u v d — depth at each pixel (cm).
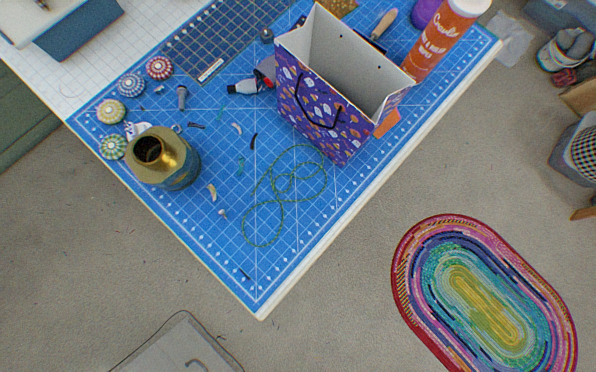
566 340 139.5
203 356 115.6
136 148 47.1
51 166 149.6
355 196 58.2
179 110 58.8
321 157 59.7
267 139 60.1
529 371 136.0
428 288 142.4
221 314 137.3
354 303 140.4
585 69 157.9
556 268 147.3
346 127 43.2
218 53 64.0
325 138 52.9
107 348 132.6
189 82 62.3
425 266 144.6
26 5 54.8
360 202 58.3
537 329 140.1
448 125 162.2
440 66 65.2
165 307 137.1
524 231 150.8
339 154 53.9
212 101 61.5
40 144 151.8
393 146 60.8
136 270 140.2
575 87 160.3
